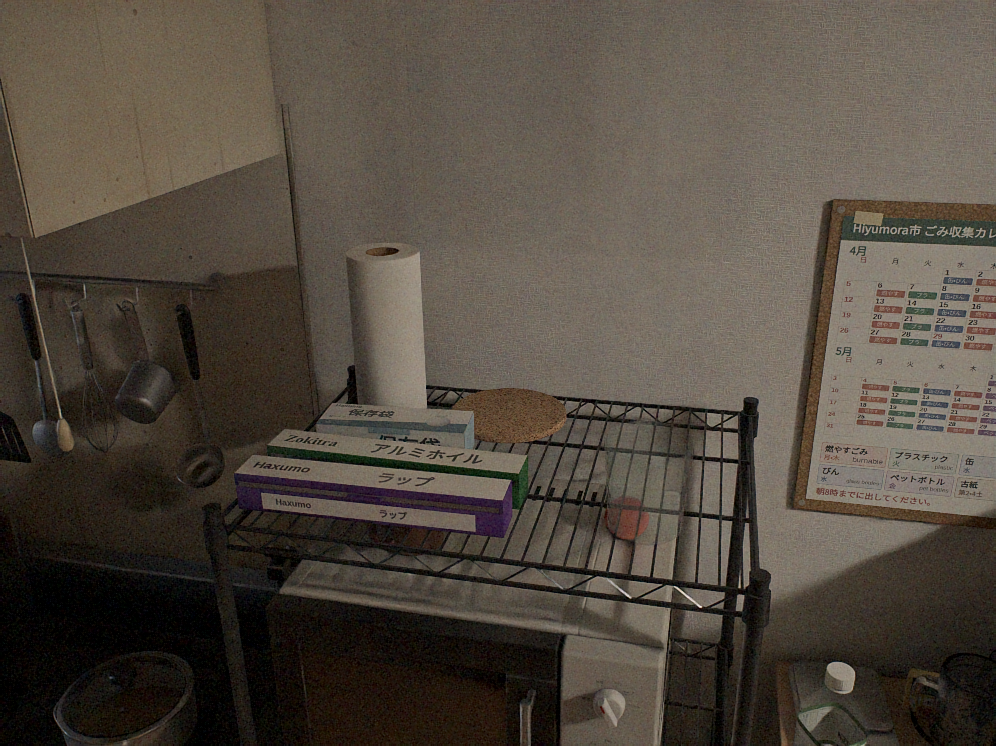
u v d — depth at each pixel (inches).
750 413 48.33
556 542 44.92
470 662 38.89
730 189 46.44
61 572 67.62
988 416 47.40
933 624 53.13
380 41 47.77
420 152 49.56
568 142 47.47
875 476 50.12
